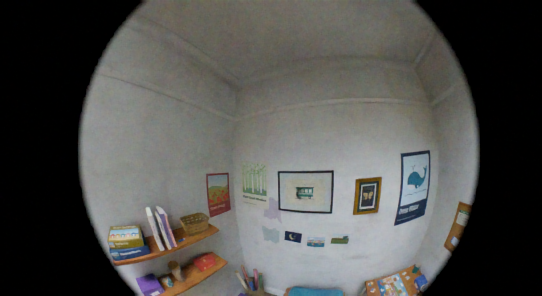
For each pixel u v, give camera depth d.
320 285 0.616
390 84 0.577
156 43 0.228
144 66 0.232
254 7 0.318
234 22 0.409
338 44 0.583
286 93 0.935
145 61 0.222
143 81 0.262
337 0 0.208
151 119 0.384
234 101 1.127
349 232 0.645
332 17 0.354
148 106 0.350
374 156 0.642
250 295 0.602
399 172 0.541
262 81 1.047
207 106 0.786
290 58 0.815
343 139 0.741
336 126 0.766
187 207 0.583
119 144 0.185
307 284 0.670
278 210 0.880
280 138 0.923
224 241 0.814
